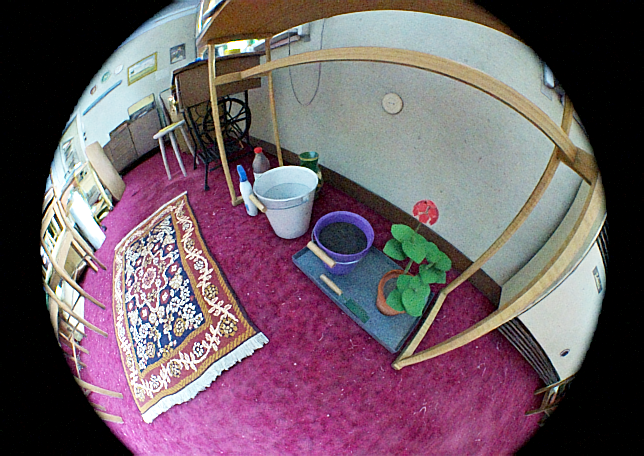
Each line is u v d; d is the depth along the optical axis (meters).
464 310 0.517
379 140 0.611
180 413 0.240
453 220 0.554
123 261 0.567
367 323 0.509
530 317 0.217
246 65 0.503
